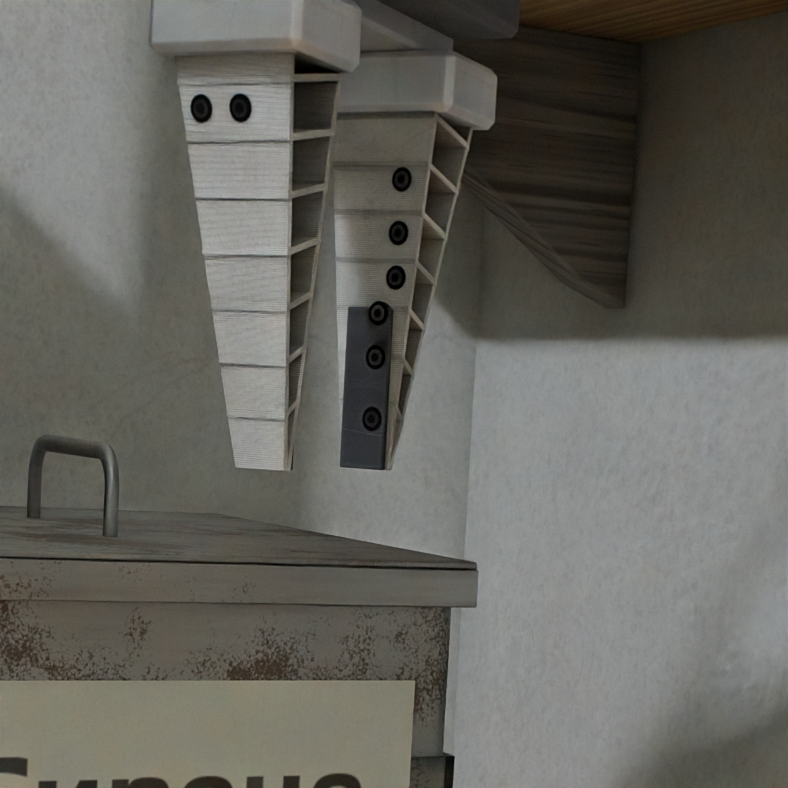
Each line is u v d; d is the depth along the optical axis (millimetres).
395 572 720
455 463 1209
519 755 1165
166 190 1111
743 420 991
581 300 1111
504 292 1179
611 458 1087
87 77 1085
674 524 1039
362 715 725
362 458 460
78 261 1093
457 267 1195
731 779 999
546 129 1035
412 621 730
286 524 1164
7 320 1080
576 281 1057
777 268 969
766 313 976
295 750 716
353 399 461
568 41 1035
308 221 408
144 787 694
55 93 1078
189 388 1129
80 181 1089
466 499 1214
